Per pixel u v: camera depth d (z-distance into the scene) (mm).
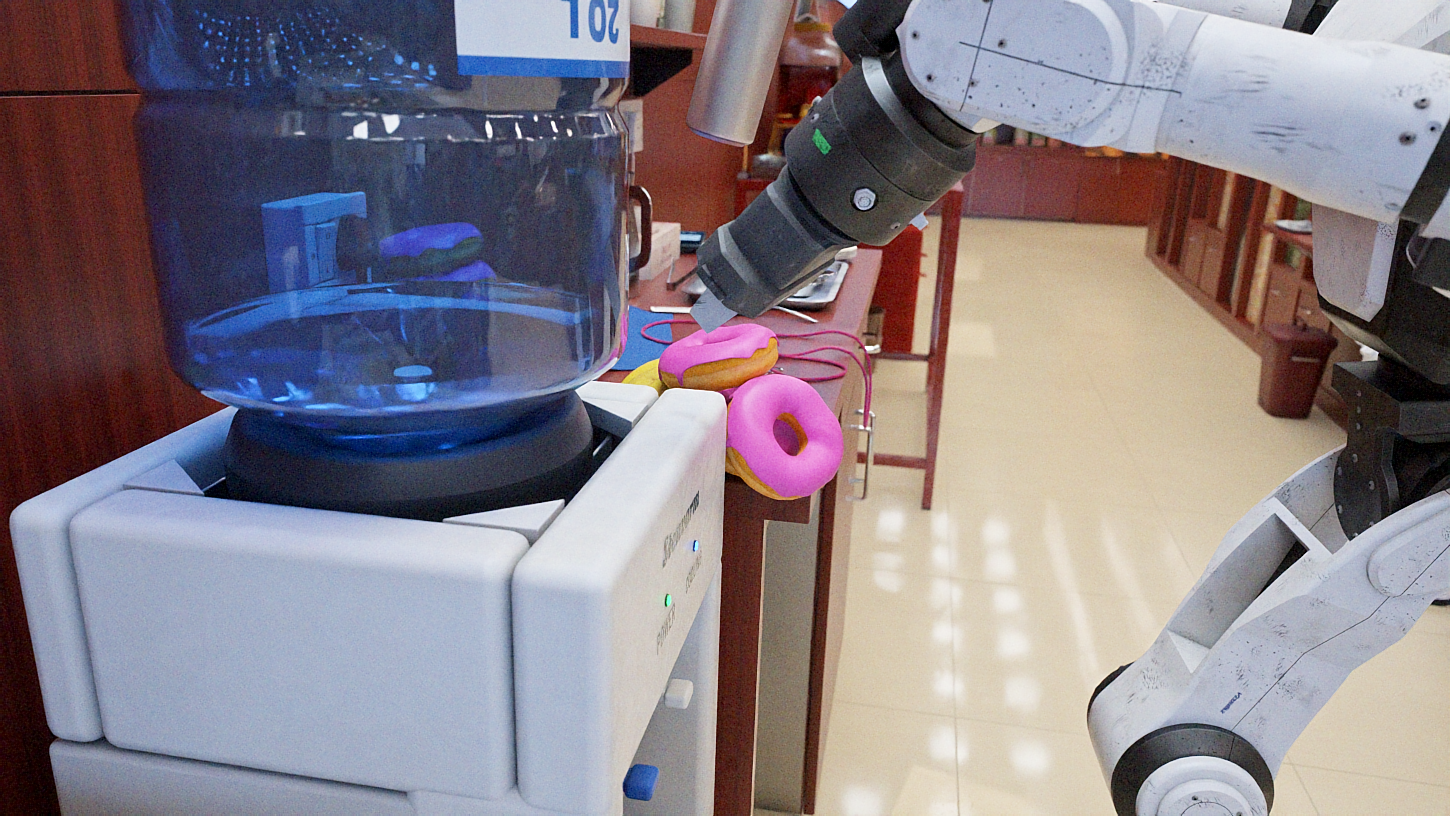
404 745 545
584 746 523
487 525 551
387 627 524
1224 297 5722
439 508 574
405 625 522
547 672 514
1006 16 491
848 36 576
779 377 834
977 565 2748
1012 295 6163
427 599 515
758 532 867
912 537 2902
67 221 674
